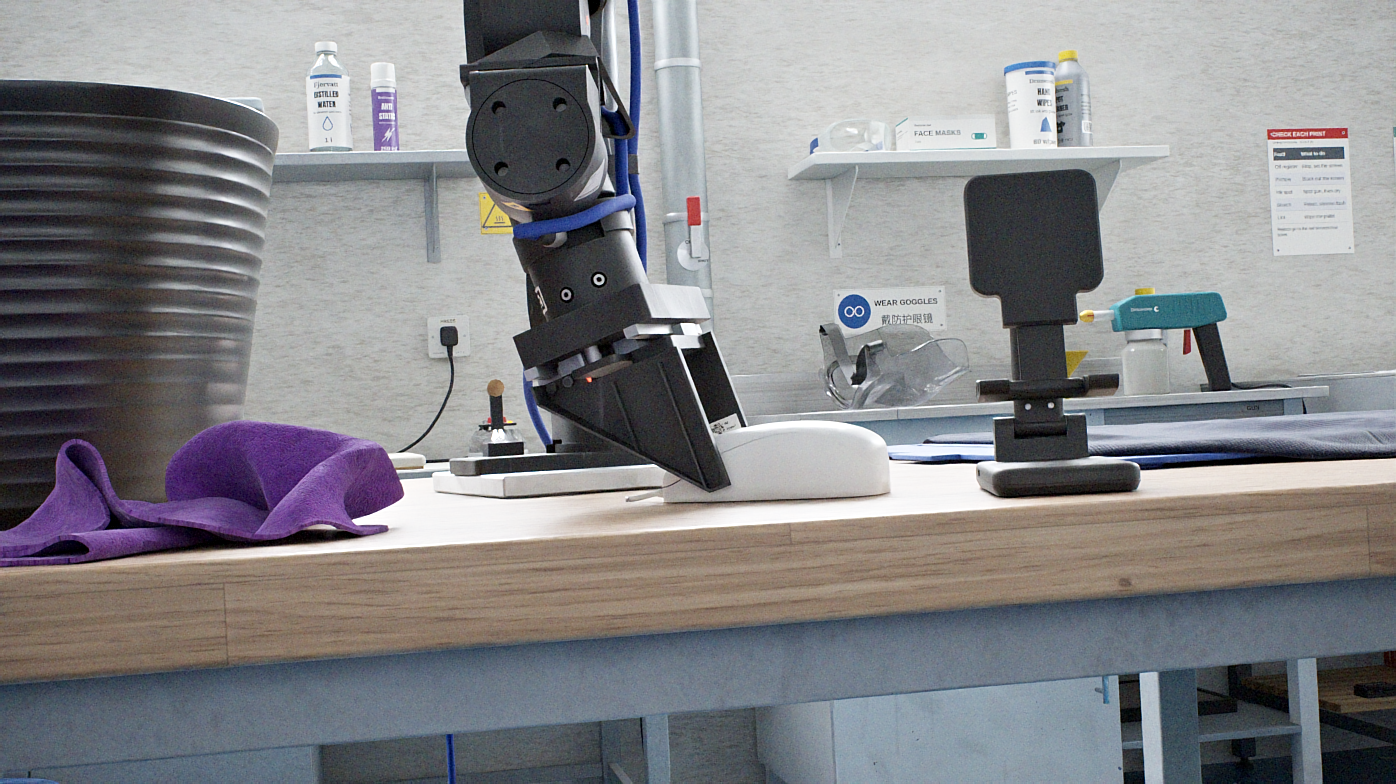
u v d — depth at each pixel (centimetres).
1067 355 356.9
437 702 66.0
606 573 62.4
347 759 343.7
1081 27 378.0
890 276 368.2
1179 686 155.6
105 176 84.0
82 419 84.8
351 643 60.5
